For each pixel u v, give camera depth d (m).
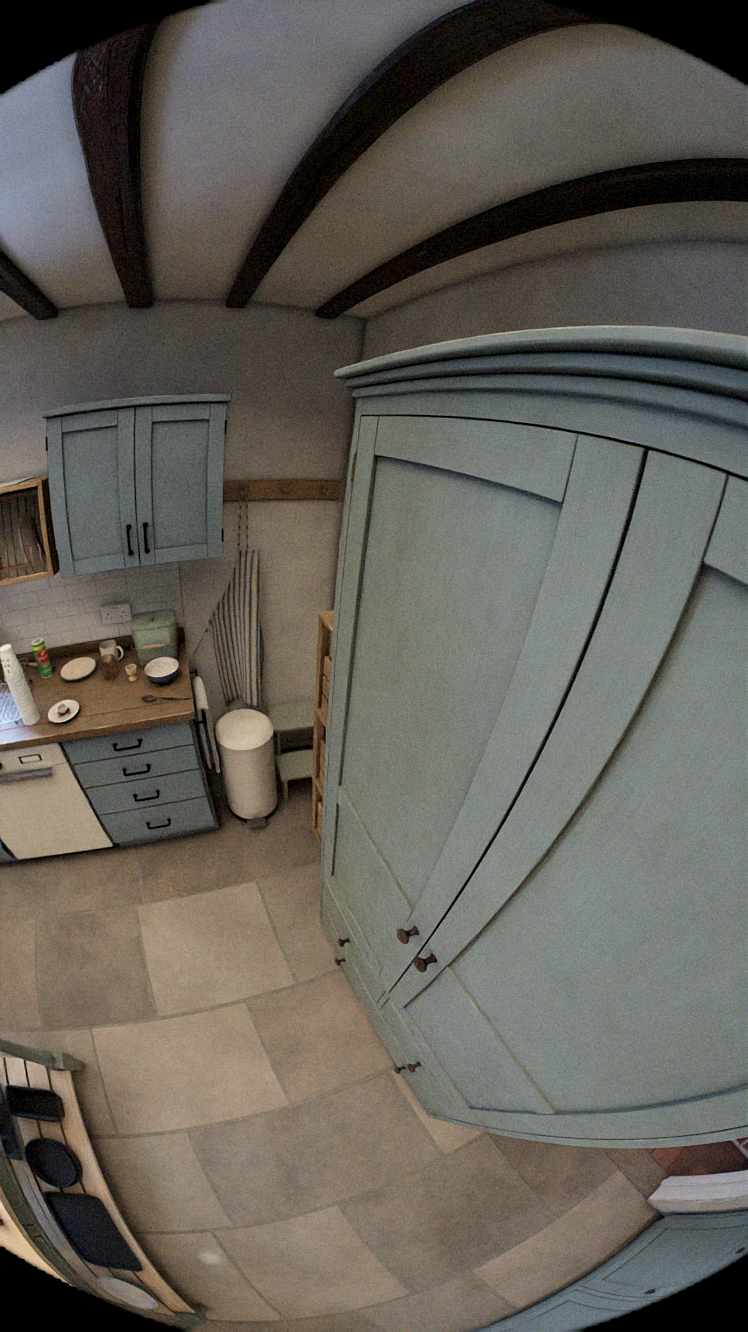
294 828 2.082
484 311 0.834
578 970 0.325
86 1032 0.879
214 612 1.830
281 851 1.941
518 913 0.414
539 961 0.381
